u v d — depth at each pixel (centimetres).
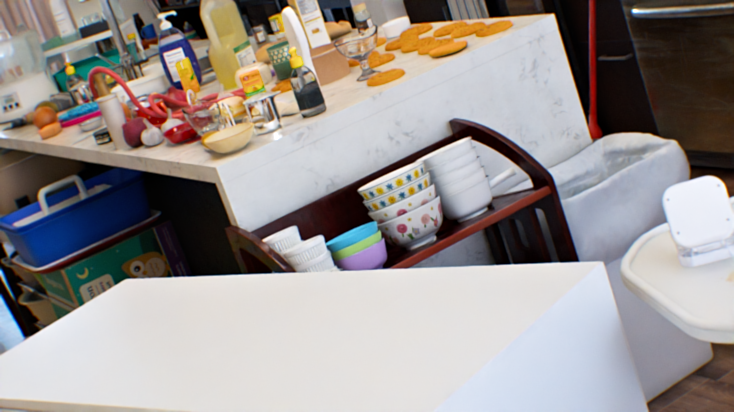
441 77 322.9
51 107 458.2
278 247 286.0
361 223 309.6
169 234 432.5
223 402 187.6
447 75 323.7
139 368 213.1
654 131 501.8
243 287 235.7
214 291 239.1
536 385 177.5
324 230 305.6
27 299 523.5
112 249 423.7
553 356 180.7
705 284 188.6
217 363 203.4
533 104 336.7
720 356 338.4
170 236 432.7
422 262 324.5
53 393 215.4
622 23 491.0
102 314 248.9
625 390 192.9
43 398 214.7
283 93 358.3
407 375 175.2
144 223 429.7
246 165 300.0
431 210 291.0
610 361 190.5
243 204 300.4
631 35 468.2
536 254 313.9
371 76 329.7
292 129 308.3
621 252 315.9
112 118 356.9
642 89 497.3
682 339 331.6
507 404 172.8
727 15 423.9
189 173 313.3
